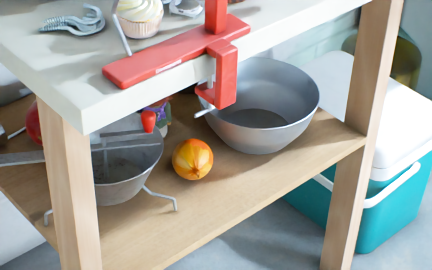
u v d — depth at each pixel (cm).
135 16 99.4
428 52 230.4
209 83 104.3
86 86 93.7
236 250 192.6
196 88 105.1
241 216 138.9
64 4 108.9
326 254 183.8
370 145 159.7
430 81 234.4
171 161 149.1
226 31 102.1
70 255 116.3
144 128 133.4
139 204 139.7
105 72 94.5
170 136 155.0
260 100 162.0
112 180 138.7
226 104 103.3
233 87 102.5
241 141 145.5
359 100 154.2
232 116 159.9
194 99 164.8
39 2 109.2
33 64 97.0
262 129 141.5
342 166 166.4
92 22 102.3
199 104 163.4
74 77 95.1
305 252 192.7
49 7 108.1
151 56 96.9
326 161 150.5
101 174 140.9
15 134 153.4
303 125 146.2
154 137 138.7
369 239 189.1
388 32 141.9
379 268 189.1
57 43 100.9
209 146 152.9
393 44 145.4
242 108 161.8
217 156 150.7
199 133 156.0
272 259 190.6
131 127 142.3
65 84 93.9
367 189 179.0
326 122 160.0
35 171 145.7
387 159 172.3
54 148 103.6
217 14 99.4
